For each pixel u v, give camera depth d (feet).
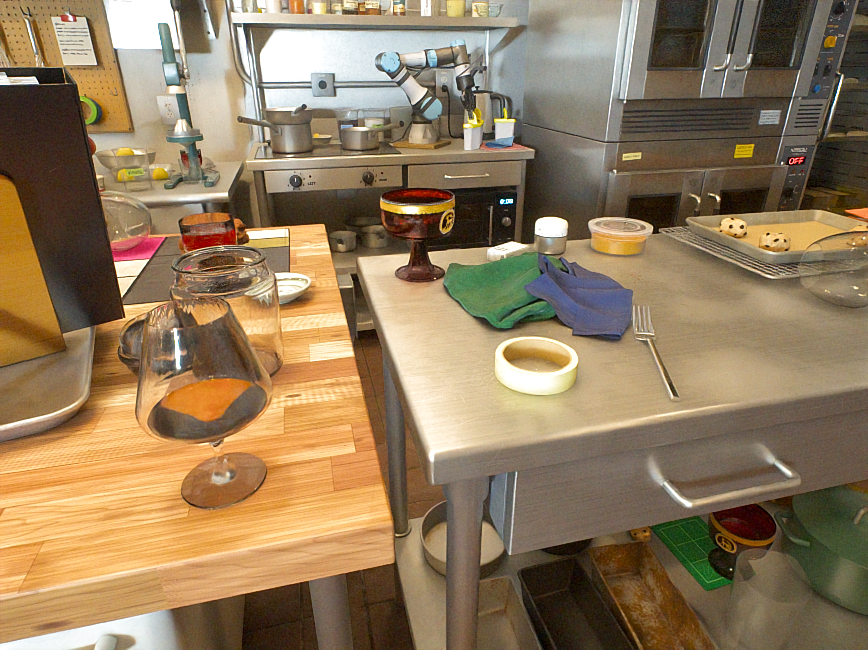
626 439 1.801
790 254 2.938
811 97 7.019
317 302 2.615
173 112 8.122
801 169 7.446
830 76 6.960
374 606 4.444
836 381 2.009
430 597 3.611
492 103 9.345
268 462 1.556
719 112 6.797
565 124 7.508
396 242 8.876
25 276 1.873
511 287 2.735
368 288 2.885
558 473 1.845
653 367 2.106
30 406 1.794
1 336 1.953
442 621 3.454
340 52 8.455
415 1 8.416
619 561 3.733
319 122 8.617
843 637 3.350
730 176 7.046
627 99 6.279
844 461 2.220
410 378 2.037
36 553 1.266
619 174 6.648
